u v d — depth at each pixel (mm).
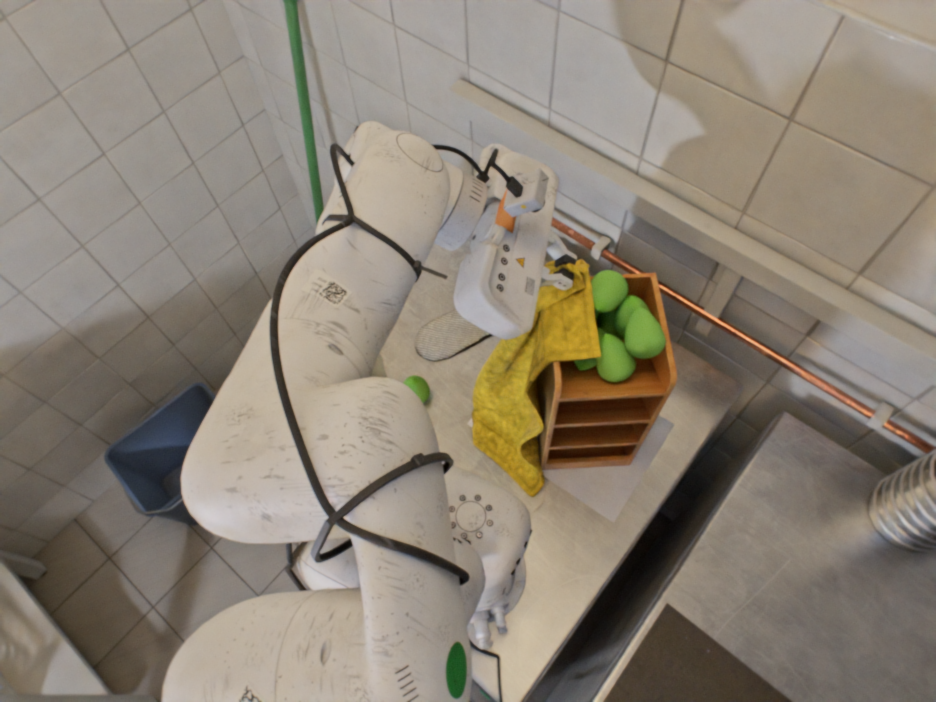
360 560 316
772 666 823
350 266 446
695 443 964
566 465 938
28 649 1561
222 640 355
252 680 335
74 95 1246
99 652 1757
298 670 328
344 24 1136
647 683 818
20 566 1757
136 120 1372
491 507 616
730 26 679
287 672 329
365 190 462
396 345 1060
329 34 1190
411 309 1092
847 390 950
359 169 475
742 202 832
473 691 1573
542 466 938
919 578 866
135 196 1476
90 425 1765
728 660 827
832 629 841
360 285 448
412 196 477
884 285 779
